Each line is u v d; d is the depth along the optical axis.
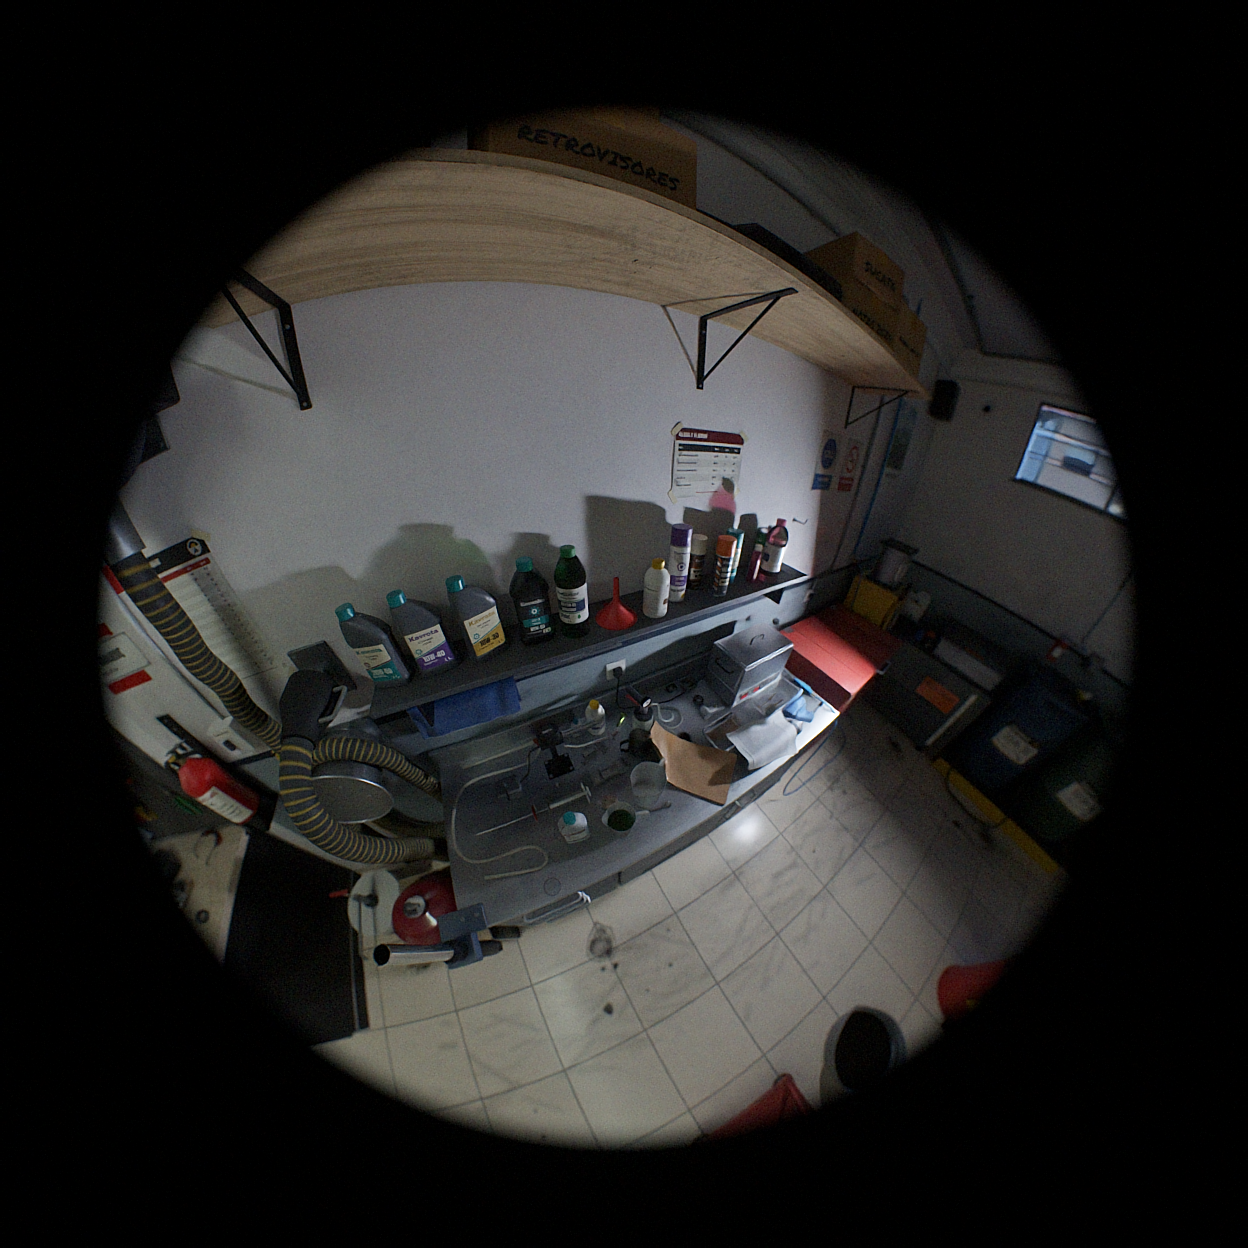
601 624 0.818
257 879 0.562
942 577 1.790
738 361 0.669
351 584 0.554
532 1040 0.675
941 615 1.861
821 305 0.384
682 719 1.184
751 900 1.181
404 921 0.651
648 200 0.194
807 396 0.838
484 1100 0.434
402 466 0.491
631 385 0.607
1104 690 0.729
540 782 0.957
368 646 0.534
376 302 0.298
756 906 1.152
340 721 0.701
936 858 1.111
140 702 0.309
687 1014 0.776
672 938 1.067
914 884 1.038
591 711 1.053
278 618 0.487
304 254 0.146
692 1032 0.709
